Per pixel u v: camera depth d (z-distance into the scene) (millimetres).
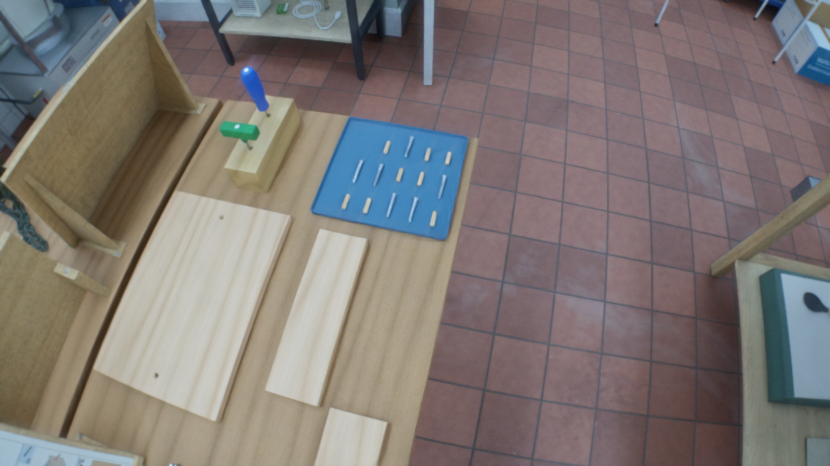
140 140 869
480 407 1410
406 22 2348
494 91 2104
